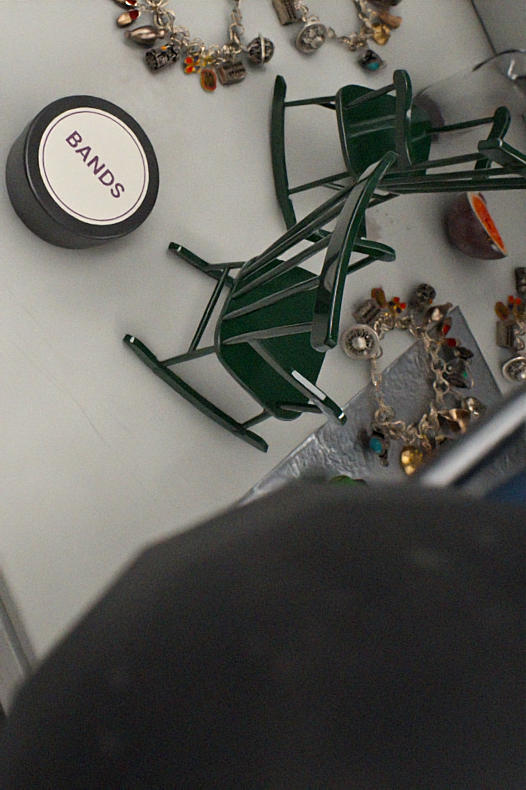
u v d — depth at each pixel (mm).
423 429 381
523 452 424
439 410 397
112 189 292
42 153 280
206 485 314
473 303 434
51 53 326
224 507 316
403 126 300
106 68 340
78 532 280
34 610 265
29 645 267
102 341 305
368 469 362
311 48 404
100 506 287
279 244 273
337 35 423
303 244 376
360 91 343
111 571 283
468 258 442
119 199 293
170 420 312
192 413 319
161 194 338
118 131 300
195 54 366
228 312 280
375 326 381
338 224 211
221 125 367
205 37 376
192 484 310
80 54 334
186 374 322
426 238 427
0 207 296
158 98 351
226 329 277
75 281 305
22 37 321
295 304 294
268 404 275
